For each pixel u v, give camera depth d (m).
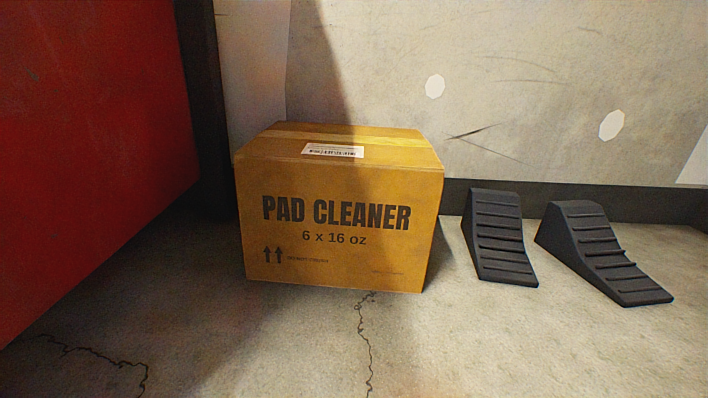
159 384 0.346
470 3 0.574
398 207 0.438
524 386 0.367
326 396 0.344
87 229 0.352
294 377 0.362
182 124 0.557
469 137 0.684
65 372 0.354
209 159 0.629
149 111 0.458
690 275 0.588
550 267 0.588
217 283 0.502
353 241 0.469
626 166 0.715
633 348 0.426
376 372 0.374
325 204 0.444
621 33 0.597
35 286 0.294
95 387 0.340
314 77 0.629
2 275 0.264
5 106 0.261
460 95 0.645
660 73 0.629
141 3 0.431
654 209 0.760
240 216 0.463
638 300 0.498
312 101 0.649
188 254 0.568
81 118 0.338
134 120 0.425
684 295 0.534
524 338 0.432
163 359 0.374
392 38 0.599
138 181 0.439
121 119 0.400
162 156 0.497
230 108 0.654
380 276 0.494
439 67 0.622
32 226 0.289
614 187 0.734
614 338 0.440
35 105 0.287
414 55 0.612
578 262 0.568
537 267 0.586
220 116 0.609
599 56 0.614
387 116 0.663
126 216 0.417
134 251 0.568
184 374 0.358
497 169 0.717
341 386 0.355
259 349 0.394
